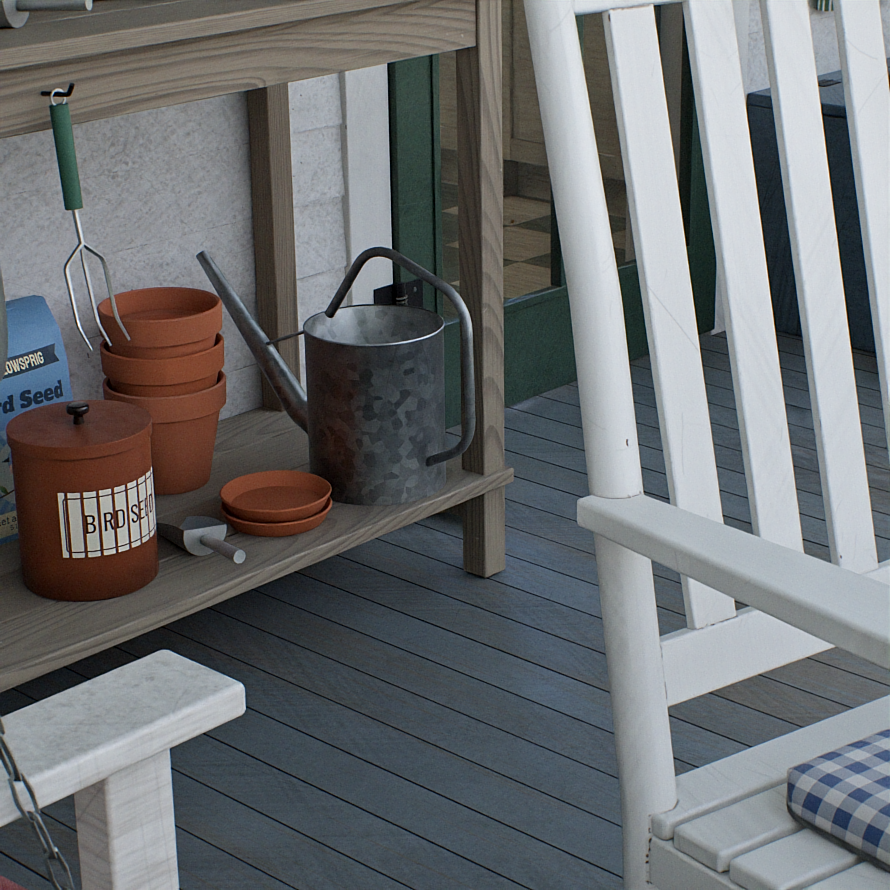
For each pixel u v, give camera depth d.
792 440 3.527
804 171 1.615
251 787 2.451
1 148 2.800
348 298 3.342
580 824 2.359
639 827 1.554
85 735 1.090
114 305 2.316
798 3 1.605
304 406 2.977
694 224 3.939
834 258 1.636
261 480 2.852
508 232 4.884
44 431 2.545
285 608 2.923
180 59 2.390
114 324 2.802
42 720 1.106
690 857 1.522
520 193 5.237
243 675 2.728
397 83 3.285
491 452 2.948
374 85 3.266
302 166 3.210
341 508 2.841
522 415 3.671
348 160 3.261
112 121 2.926
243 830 2.360
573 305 1.505
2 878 1.266
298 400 2.981
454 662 2.753
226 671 2.740
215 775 2.480
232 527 2.784
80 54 2.243
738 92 1.576
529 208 5.102
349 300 3.342
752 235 1.589
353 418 2.807
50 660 2.428
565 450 3.501
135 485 2.552
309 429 2.882
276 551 2.704
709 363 3.929
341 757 2.516
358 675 2.722
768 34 1.594
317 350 2.807
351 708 2.635
